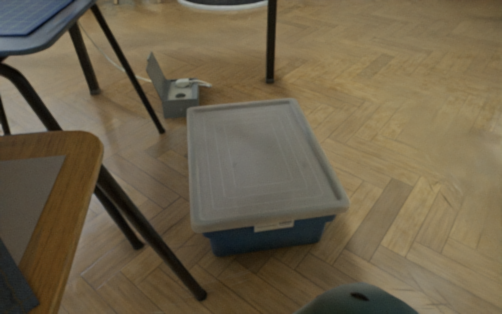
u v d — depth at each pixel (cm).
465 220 81.7
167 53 161.9
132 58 158.0
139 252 75.8
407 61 152.1
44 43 52.1
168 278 70.8
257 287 69.0
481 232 78.9
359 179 93.2
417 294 67.4
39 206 25.8
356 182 92.3
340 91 131.3
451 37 174.1
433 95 128.3
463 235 78.3
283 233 72.0
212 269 72.3
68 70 149.0
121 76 143.6
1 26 57.2
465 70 144.5
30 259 22.3
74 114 120.8
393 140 106.7
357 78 139.7
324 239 78.0
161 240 51.8
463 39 171.7
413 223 81.2
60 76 144.5
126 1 232.9
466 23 190.1
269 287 69.0
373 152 102.2
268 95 129.4
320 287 68.8
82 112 121.7
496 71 143.3
